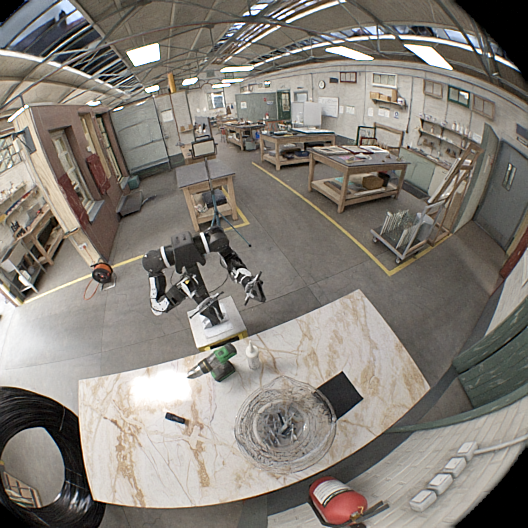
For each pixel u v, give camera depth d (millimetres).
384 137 4417
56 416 690
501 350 528
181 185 2471
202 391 784
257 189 3886
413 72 2213
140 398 758
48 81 1843
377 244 2419
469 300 1485
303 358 846
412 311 1640
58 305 2241
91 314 2094
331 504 295
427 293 1739
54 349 1717
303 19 3147
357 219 2867
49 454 757
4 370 1342
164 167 5749
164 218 3494
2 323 1991
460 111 1717
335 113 5776
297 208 3224
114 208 3562
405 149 3497
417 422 886
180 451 582
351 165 2387
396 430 810
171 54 5309
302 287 2091
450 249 2143
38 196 3258
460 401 803
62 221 2000
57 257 3190
